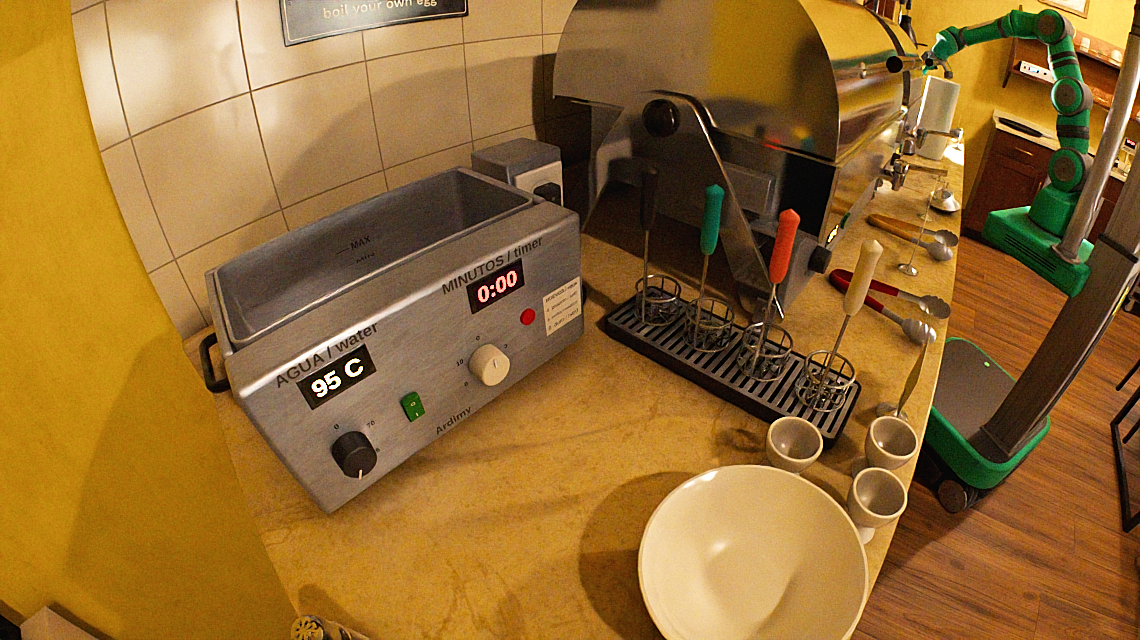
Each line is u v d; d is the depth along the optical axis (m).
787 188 0.528
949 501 1.157
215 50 0.305
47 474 0.204
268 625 0.546
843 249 0.760
